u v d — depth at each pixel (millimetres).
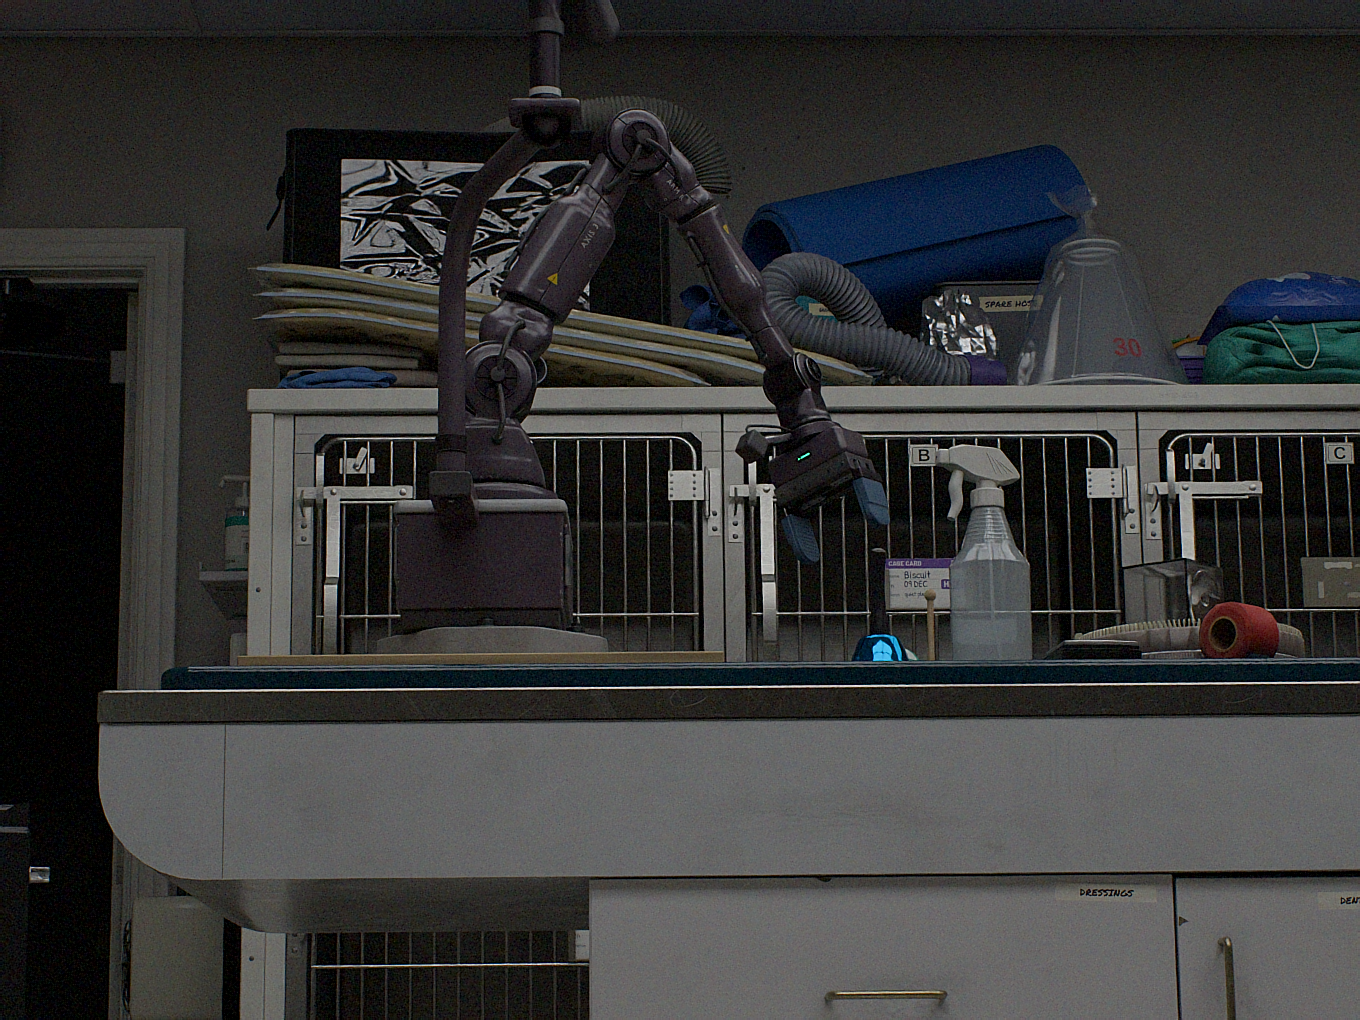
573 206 3221
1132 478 4772
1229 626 2991
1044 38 5775
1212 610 2979
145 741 2842
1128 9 5670
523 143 2783
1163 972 2835
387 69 5729
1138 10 5676
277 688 2870
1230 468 5145
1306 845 2851
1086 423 4791
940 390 4775
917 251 5298
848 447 3238
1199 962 2838
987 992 2827
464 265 2991
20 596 9907
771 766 2852
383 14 5649
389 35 5736
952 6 5646
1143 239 5700
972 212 5324
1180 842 2848
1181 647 3029
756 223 5343
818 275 4902
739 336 5199
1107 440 4900
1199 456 4775
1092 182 5720
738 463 4763
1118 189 5718
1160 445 4976
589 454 4992
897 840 2841
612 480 5179
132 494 5686
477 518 3052
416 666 2879
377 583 5423
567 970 5294
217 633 5504
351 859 2825
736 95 5736
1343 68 5779
